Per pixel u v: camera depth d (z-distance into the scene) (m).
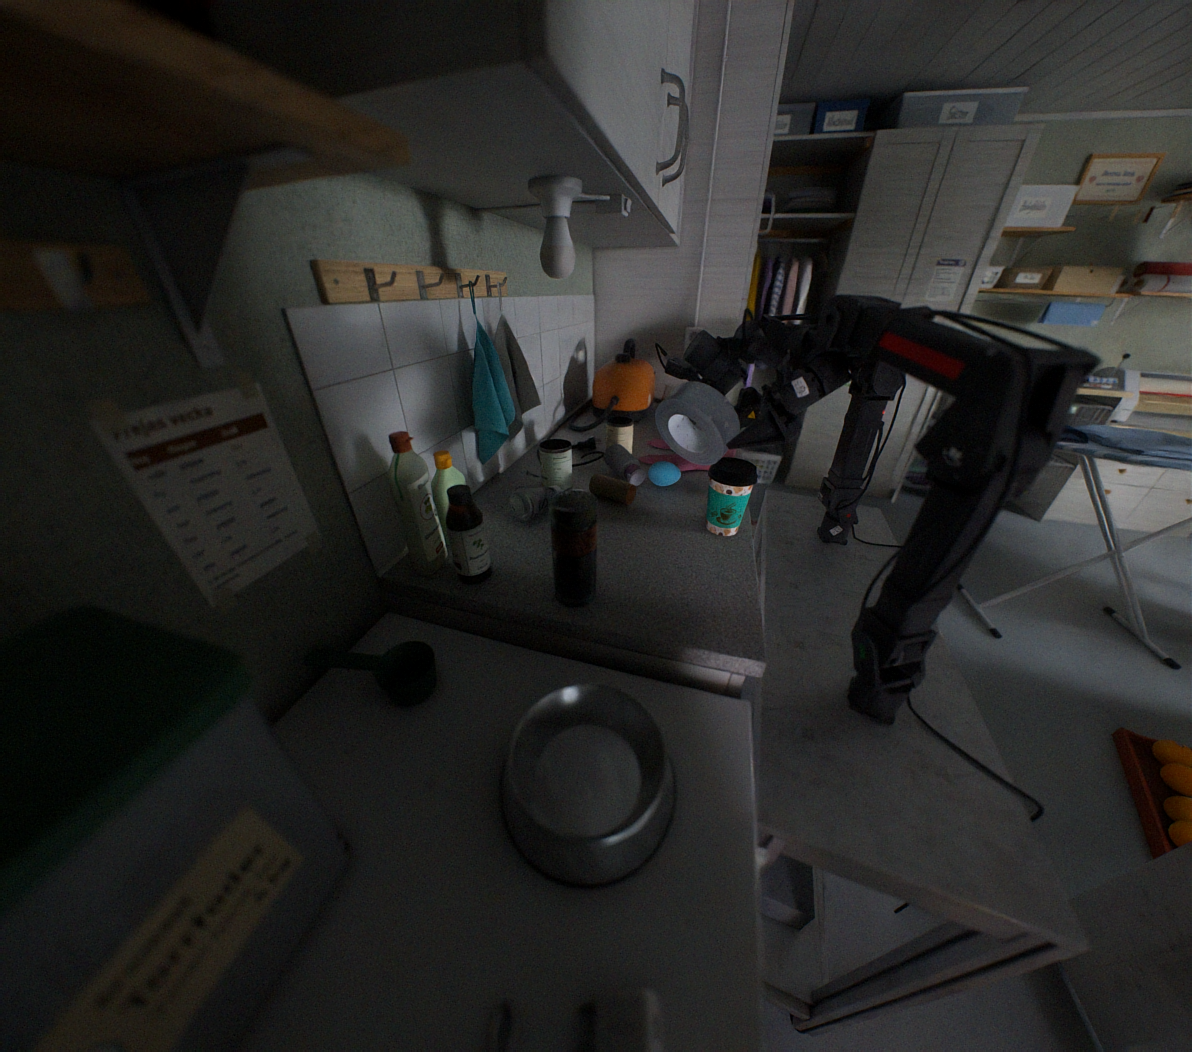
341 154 0.261
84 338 0.285
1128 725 1.265
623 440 1.009
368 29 0.275
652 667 0.543
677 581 0.619
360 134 0.245
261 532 0.442
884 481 2.682
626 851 0.323
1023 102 1.878
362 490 0.573
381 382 0.577
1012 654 1.549
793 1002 0.685
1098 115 1.906
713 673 0.515
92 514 0.305
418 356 0.644
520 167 0.496
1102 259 2.179
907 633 0.442
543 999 0.271
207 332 0.359
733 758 0.427
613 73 0.391
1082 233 2.153
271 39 0.294
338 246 0.481
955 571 0.400
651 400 1.393
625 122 0.458
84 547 0.302
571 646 0.570
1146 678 1.427
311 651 0.497
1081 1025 0.716
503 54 0.262
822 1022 0.648
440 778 0.408
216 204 0.280
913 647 0.458
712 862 0.344
